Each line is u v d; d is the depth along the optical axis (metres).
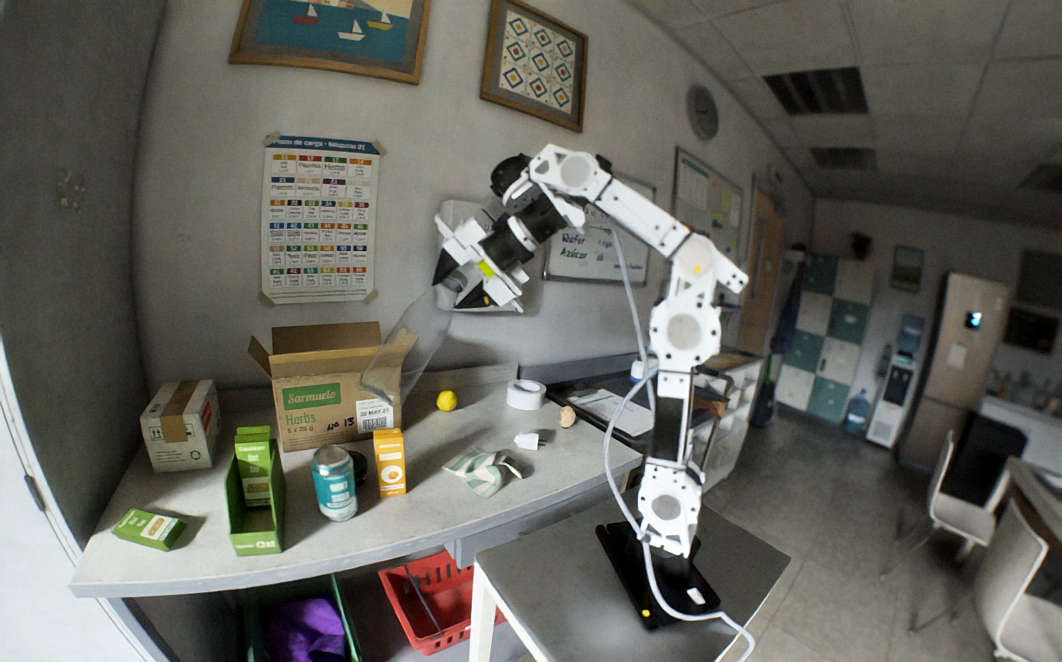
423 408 0.929
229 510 0.377
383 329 0.961
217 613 0.692
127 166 0.460
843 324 2.691
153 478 0.445
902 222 2.246
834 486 1.878
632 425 1.000
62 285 0.295
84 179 0.318
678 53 1.334
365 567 1.105
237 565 0.351
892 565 1.051
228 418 0.712
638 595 0.400
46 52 0.151
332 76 0.702
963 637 0.497
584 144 1.169
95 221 0.375
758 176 2.047
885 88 0.941
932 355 1.814
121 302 0.502
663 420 0.398
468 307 0.564
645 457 1.272
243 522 0.425
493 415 0.930
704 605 0.370
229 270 0.702
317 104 0.707
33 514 0.202
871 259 2.622
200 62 0.511
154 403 0.490
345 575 1.066
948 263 1.855
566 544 0.514
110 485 0.383
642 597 0.396
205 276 0.671
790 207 2.585
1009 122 0.547
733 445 1.919
